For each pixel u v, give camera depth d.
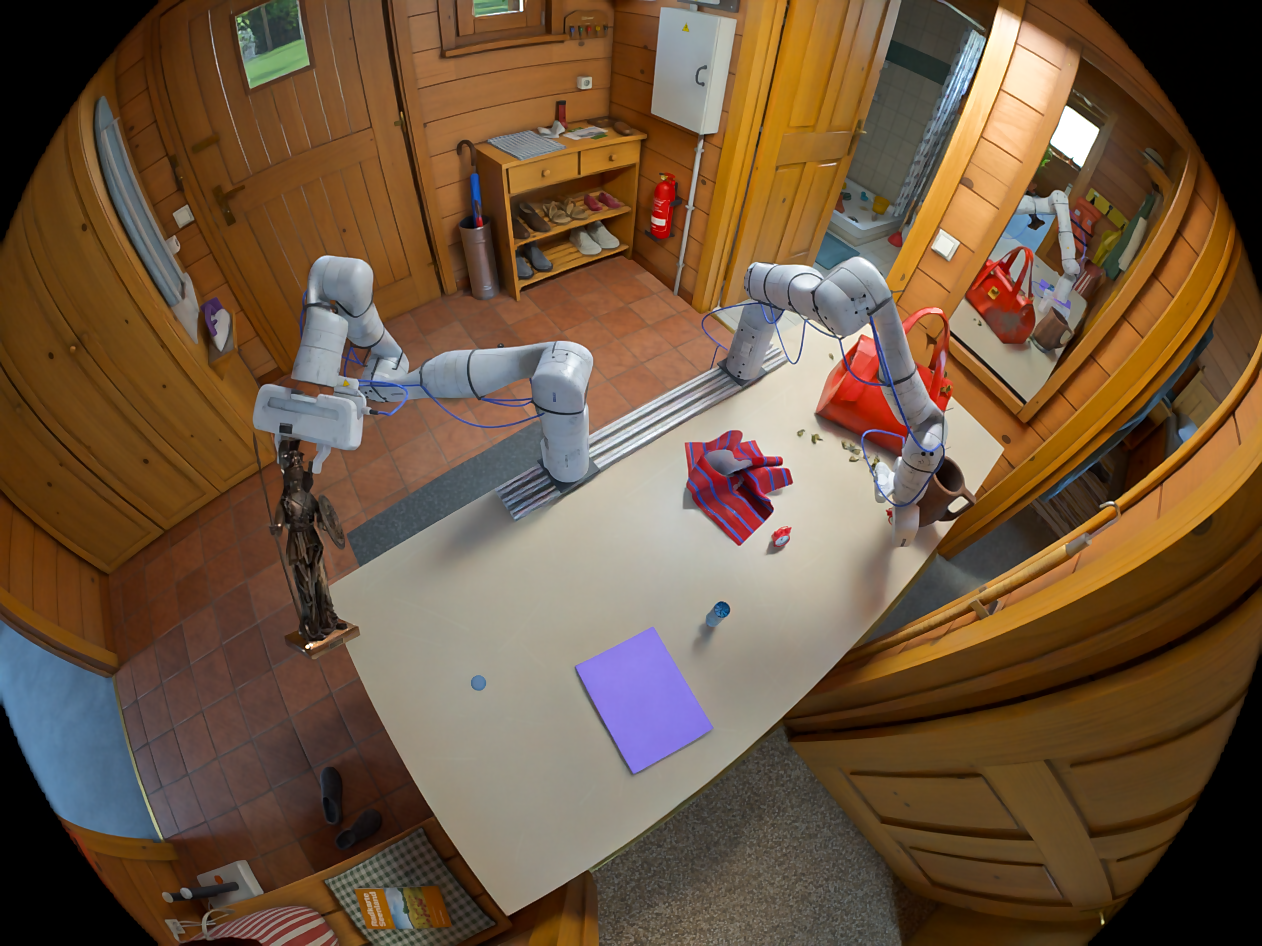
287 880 0.970
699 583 0.946
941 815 0.779
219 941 0.468
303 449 1.886
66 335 0.777
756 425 1.172
